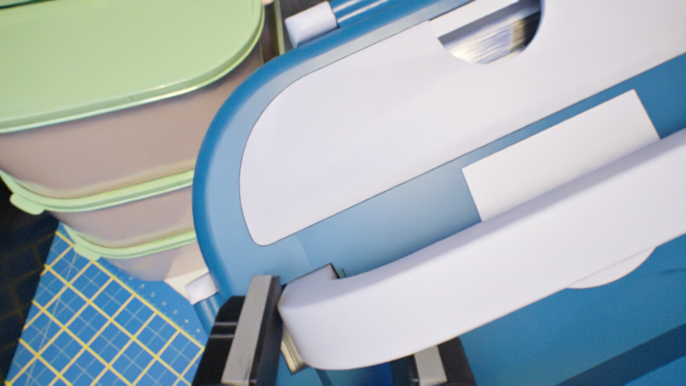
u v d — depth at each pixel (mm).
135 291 371
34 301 365
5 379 337
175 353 349
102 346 350
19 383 336
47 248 381
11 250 339
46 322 357
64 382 337
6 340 335
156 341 353
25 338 351
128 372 342
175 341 354
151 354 348
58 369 341
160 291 372
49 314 360
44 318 359
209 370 90
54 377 338
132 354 348
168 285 375
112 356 347
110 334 355
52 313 361
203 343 354
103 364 344
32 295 363
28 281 358
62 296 368
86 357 346
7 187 335
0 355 329
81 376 339
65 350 348
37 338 351
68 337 353
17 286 346
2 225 330
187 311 365
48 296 367
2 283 331
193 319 362
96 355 347
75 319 359
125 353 348
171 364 345
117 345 351
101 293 370
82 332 355
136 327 358
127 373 341
